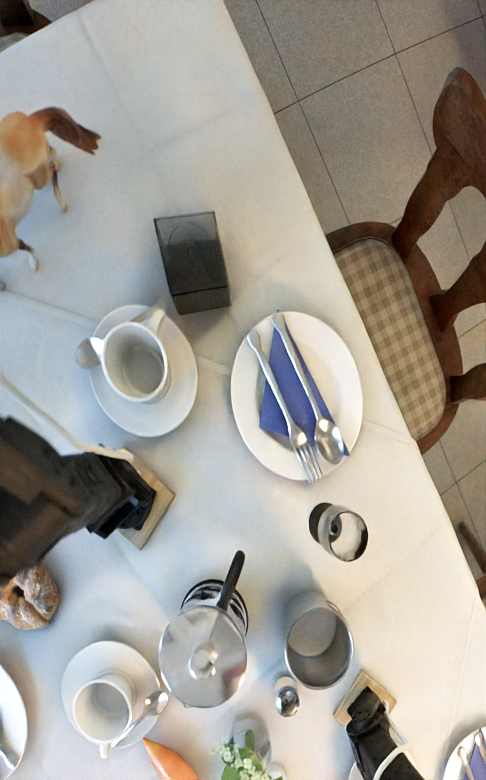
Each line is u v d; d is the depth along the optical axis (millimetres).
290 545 759
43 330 547
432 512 851
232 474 696
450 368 1084
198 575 709
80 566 633
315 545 777
